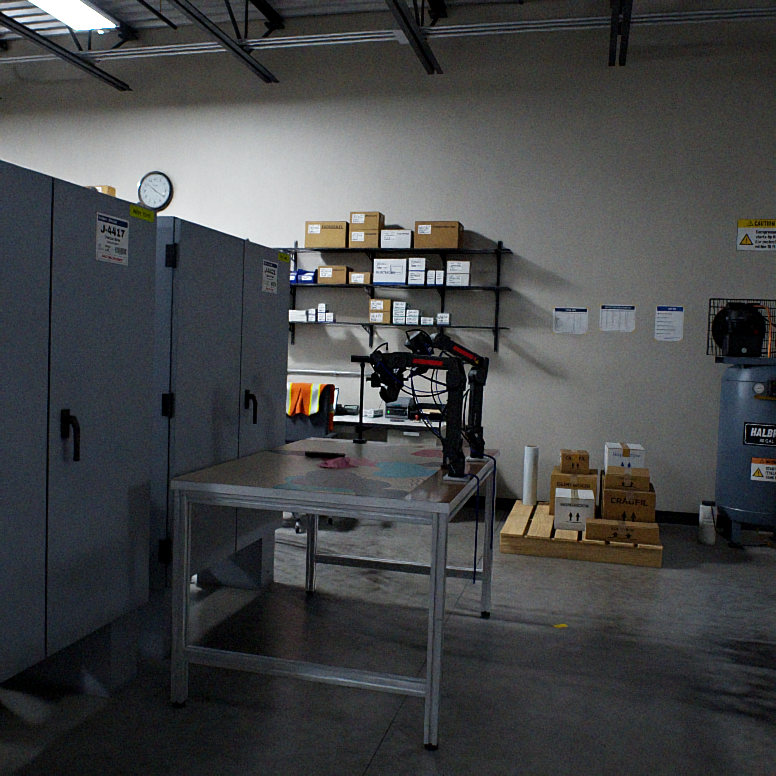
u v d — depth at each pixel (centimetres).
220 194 717.7
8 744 253.4
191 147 723.4
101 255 266.4
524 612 404.0
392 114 675.6
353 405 685.8
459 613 399.2
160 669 317.5
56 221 243.2
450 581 453.8
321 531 563.9
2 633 227.9
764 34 600.7
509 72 649.9
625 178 630.0
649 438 632.1
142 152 736.0
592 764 255.3
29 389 235.0
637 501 516.0
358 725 276.9
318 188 694.3
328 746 261.5
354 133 684.5
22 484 233.8
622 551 502.3
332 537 547.5
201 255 334.9
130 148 739.0
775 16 533.8
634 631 381.0
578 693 309.2
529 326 652.9
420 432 604.1
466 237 663.3
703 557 526.7
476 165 659.2
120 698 290.2
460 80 660.1
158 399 321.4
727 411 562.7
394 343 681.8
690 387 623.1
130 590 293.1
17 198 226.1
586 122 636.0
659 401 629.3
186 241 322.0
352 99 683.9
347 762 251.7
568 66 638.0
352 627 373.9
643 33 622.7
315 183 694.8
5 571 228.2
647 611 411.5
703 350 619.8
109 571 279.4
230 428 370.1
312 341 700.3
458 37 659.3
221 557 366.8
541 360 651.3
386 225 680.1
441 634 259.0
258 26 703.3
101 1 674.5
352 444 397.4
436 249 637.1
